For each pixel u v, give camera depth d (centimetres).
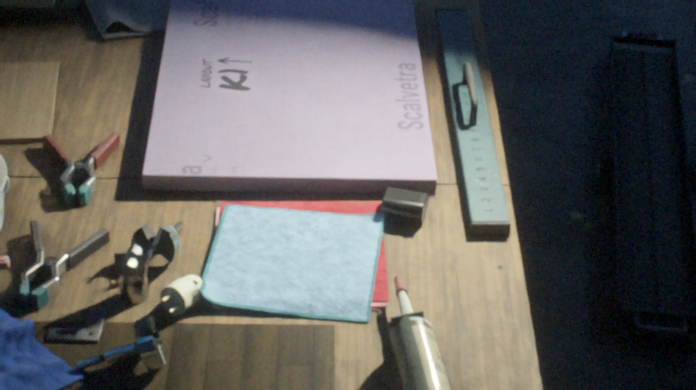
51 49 240.9
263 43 240.0
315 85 229.7
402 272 195.1
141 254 185.4
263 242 197.7
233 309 187.0
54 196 206.0
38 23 248.1
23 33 245.0
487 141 220.0
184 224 201.9
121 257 184.8
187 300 184.2
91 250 194.6
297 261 194.5
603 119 405.2
